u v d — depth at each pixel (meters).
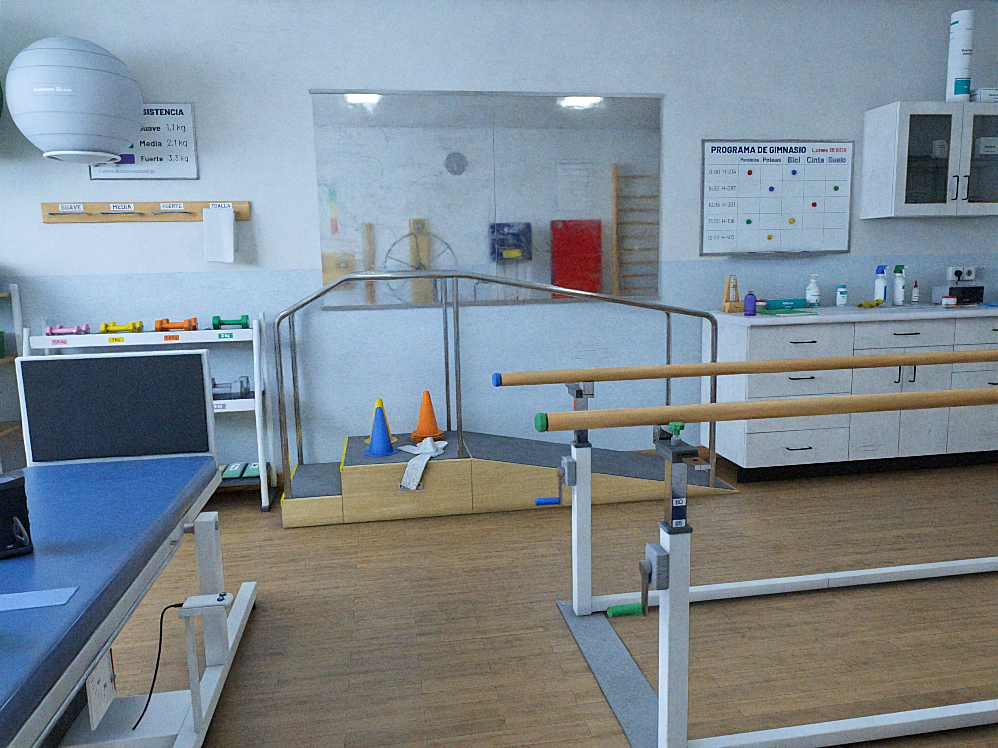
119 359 2.453
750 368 2.417
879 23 4.280
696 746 1.770
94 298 3.799
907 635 2.361
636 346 4.320
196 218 3.805
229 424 4.001
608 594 2.699
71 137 3.226
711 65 4.153
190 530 2.084
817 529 3.290
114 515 1.932
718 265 4.331
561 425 1.666
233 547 3.237
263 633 2.471
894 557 2.968
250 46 3.748
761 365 2.423
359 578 2.887
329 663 2.275
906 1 4.288
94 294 3.796
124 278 3.808
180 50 3.698
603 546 3.152
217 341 3.929
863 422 3.985
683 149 4.196
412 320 4.083
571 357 4.264
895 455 4.047
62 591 1.478
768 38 4.185
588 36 4.018
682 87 4.144
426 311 4.089
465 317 4.129
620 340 4.299
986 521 3.339
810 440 3.948
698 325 4.365
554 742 1.877
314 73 3.817
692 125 4.185
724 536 3.233
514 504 3.629
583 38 4.015
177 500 2.055
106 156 3.365
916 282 4.445
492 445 3.914
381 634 2.446
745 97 4.212
